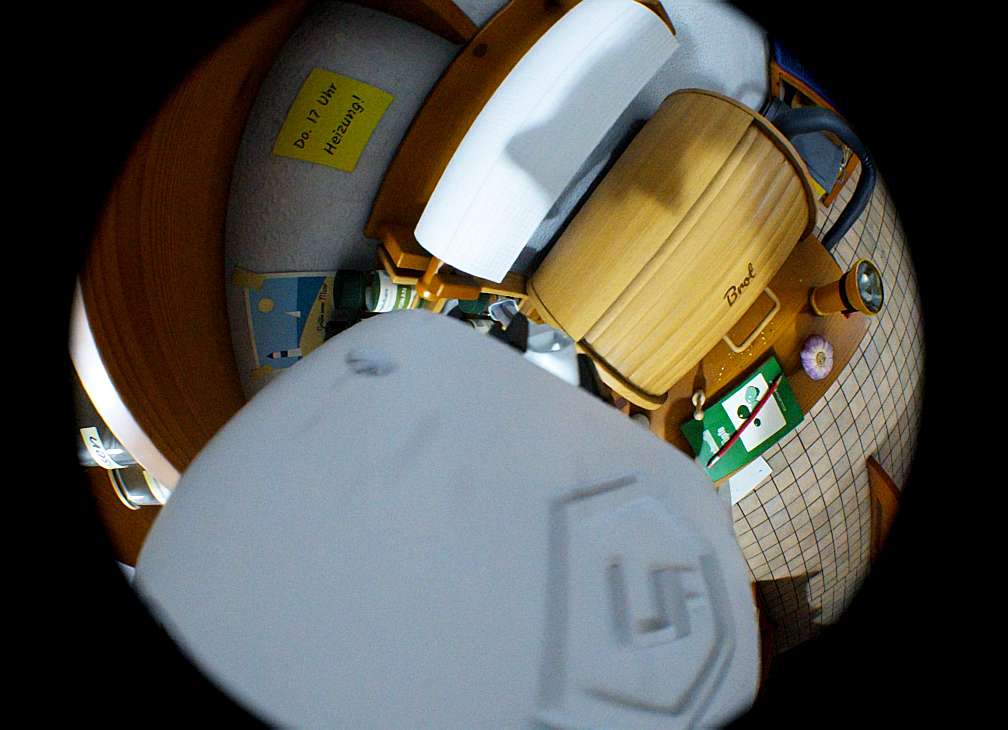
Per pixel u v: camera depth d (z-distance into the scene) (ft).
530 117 0.341
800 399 0.645
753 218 0.469
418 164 0.593
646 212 0.644
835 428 1.407
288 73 0.185
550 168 0.419
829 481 1.340
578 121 0.345
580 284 0.840
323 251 0.668
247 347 0.690
